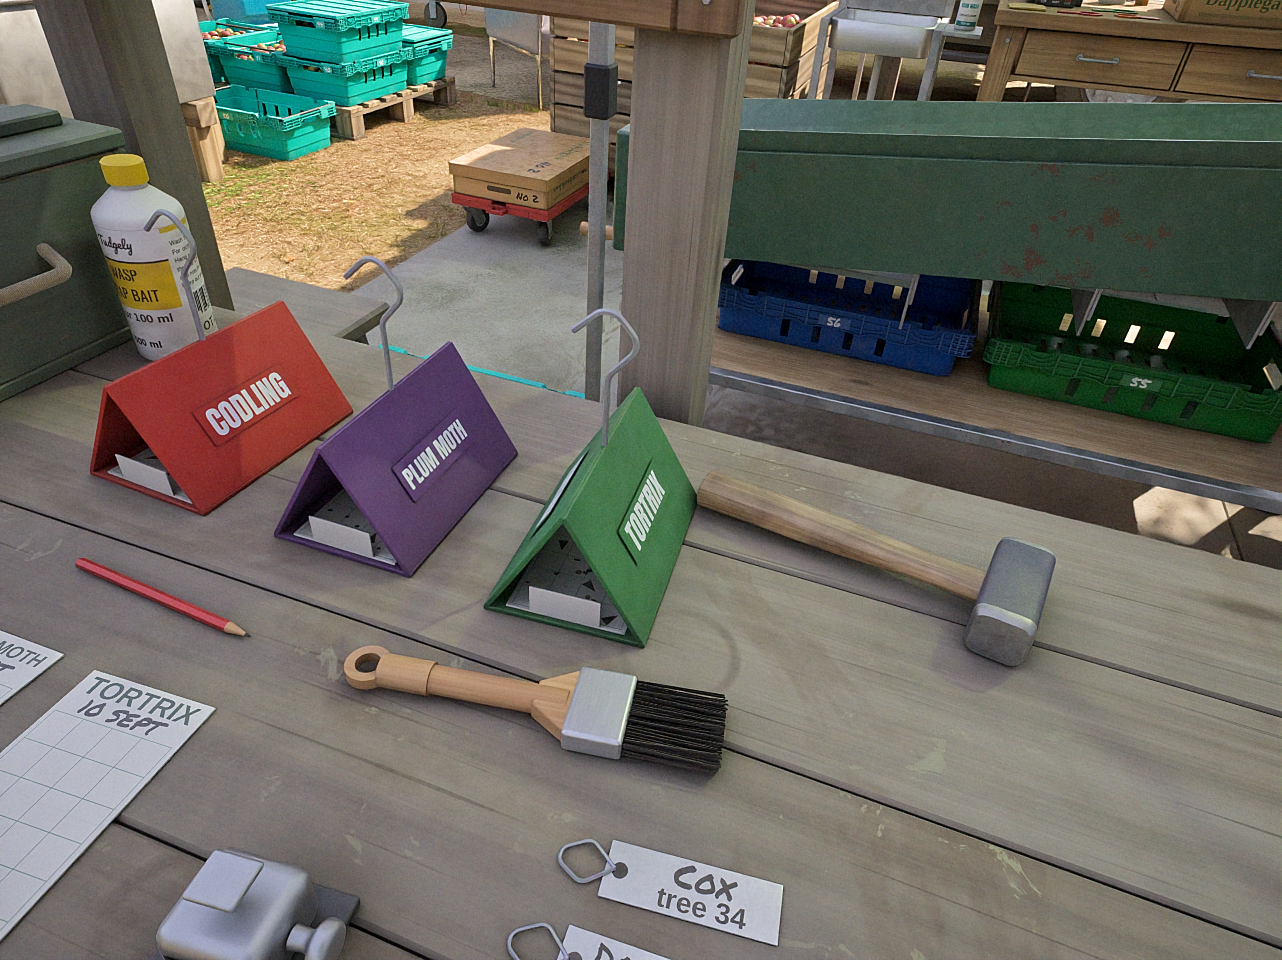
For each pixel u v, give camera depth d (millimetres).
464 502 647
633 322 755
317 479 595
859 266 1608
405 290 2849
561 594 545
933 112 1683
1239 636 592
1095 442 1682
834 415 2349
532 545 536
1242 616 608
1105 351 2003
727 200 721
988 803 471
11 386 739
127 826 438
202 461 633
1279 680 561
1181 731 521
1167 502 2100
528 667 529
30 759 458
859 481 716
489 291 2885
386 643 539
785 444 2213
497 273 3013
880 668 546
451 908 407
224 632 539
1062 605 606
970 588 578
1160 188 1371
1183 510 2076
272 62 4147
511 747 481
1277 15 2633
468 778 464
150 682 505
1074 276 1486
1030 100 5992
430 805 450
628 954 393
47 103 2883
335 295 1408
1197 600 619
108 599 557
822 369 1868
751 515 641
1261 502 1568
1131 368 1699
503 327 2670
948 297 2111
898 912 419
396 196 3625
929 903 423
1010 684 542
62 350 773
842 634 568
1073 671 555
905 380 1849
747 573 612
